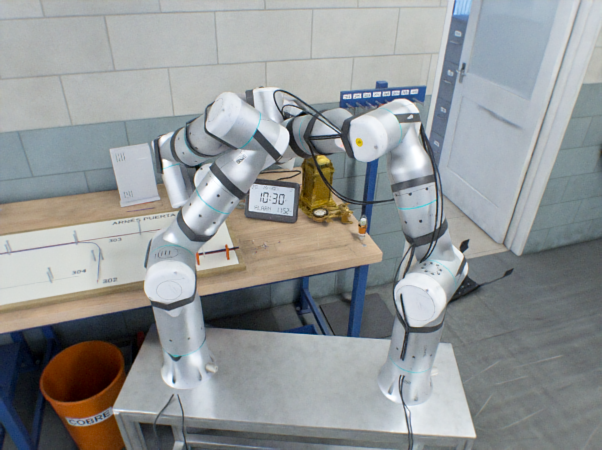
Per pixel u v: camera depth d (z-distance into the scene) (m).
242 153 1.040
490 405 2.115
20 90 1.642
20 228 1.687
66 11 1.556
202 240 1.117
